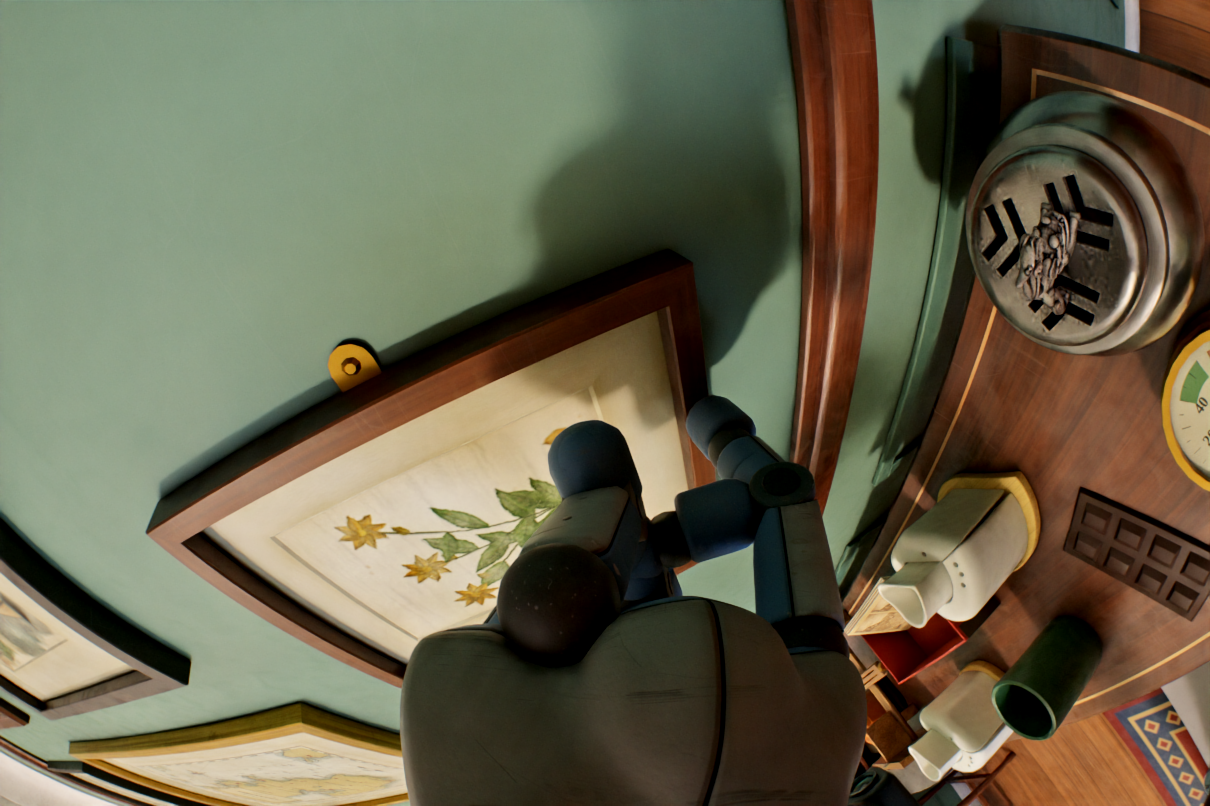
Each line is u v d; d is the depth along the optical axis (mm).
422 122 106
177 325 100
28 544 82
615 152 136
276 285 112
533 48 105
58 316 68
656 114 133
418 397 137
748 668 54
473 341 144
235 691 213
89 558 110
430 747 51
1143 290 79
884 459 381
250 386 125
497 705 56
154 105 60
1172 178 57
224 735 217
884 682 521
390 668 233
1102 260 85
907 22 135
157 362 101
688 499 134
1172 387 99
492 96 110
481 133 116
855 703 64
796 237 189
